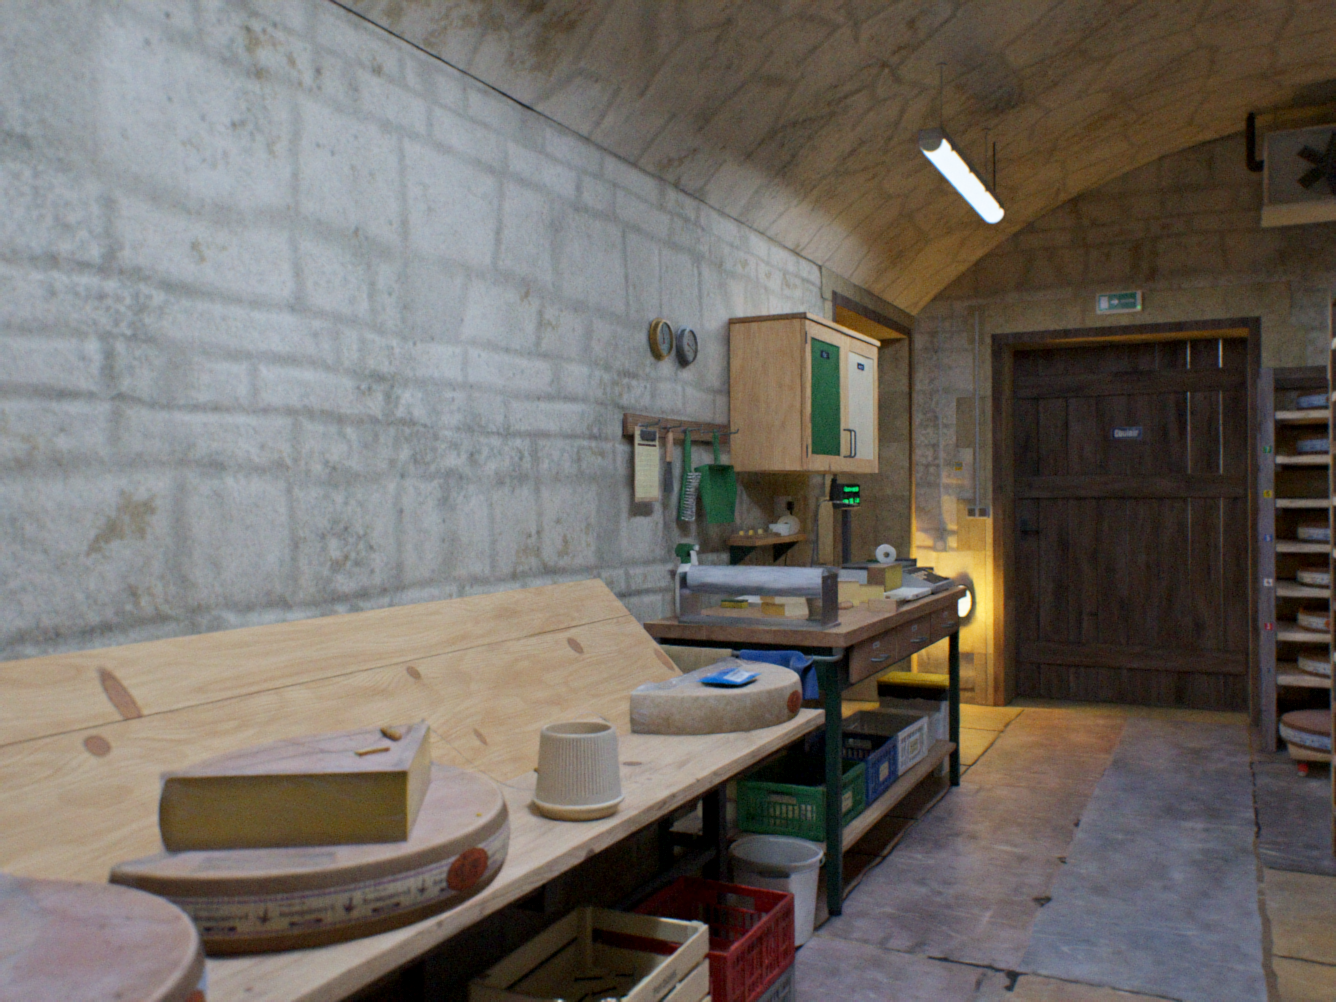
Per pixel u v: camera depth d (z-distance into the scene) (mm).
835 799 3405
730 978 2337
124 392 1983
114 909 1311
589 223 3432
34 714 1725
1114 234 6428
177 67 2096
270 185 2295
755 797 3605
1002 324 6692
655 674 3179
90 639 1930
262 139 2279
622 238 3612
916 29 3917
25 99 1827
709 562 4207
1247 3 4512
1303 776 5032
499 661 2699
